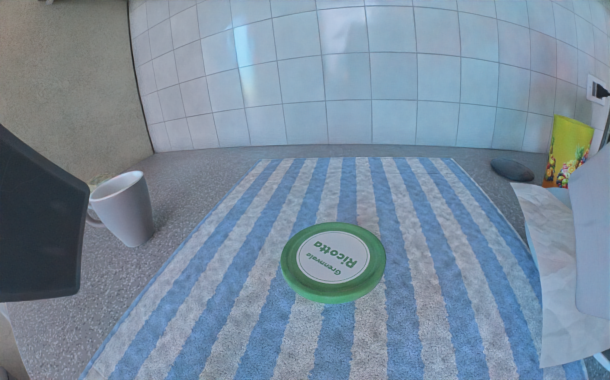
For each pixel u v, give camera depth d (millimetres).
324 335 130
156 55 508
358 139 487
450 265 162
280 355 119
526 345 73
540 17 208
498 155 365
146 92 574
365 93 436
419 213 236
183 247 226
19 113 216
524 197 155
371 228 226
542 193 154
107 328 127
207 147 605
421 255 180
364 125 468
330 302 151
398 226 222
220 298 164
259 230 245
